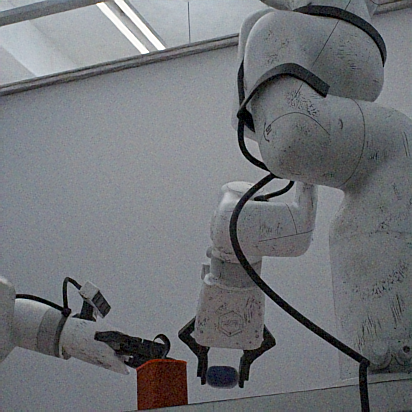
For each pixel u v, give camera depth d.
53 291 2.514
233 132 2.483
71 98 2.660
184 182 2.486
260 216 1.536
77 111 2.643
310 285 2.311
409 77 2.380
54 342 1.754
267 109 1.172
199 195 2.464
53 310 1.774
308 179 1.168
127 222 2.504
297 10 1.267
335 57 1.211
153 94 2.585
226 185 1.628
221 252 1.631
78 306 2.481
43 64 6.519
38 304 1.788
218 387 1.704
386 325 1.099
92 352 1.717
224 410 1.098
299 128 1.132
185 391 1.442
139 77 2.613
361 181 1.178
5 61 6.246
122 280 2.463
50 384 2.445
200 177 2.477
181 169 2.499
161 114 2.561
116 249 2.493
